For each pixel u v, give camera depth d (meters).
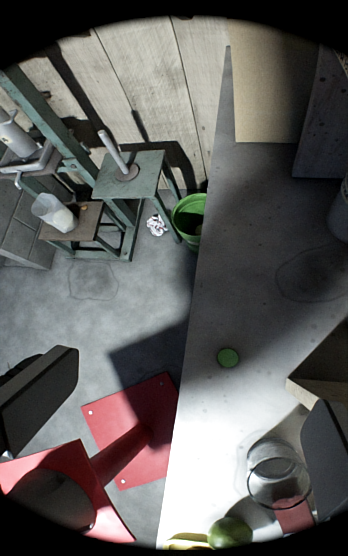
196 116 1.052
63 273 1.609
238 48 0.357
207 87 0.903
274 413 0.407
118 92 0.955
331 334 0.428
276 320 0.450
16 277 1.667
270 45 0.340
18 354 1.500
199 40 0.711
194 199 1.280
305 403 0.288
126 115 1.076
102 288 1.531
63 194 1.683
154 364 1.350
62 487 0.544
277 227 0.501
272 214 0.511
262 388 0.422
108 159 1.135
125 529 0.524
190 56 0.778
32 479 0.550
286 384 0.409
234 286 0.481
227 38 0.693
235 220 0.520
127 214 1.455
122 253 1.525
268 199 0.522
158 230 1.575
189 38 0.706
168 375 1.309
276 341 0.440
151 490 1.163
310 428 0.082
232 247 0.504
